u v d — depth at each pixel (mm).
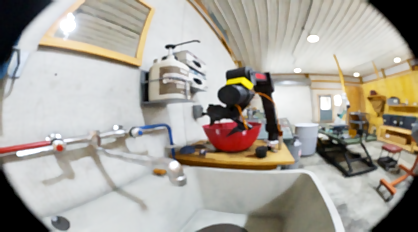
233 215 411
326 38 2031
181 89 427
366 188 472
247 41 3081
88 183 202
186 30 716
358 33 1043
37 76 95
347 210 351
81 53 194
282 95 6473
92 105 262
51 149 99
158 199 291
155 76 408
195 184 475
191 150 579
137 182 336
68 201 112
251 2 1286
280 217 335
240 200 418
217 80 1335
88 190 191
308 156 1935
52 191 87
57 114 167
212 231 300
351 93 2857
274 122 616
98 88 275
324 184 955
